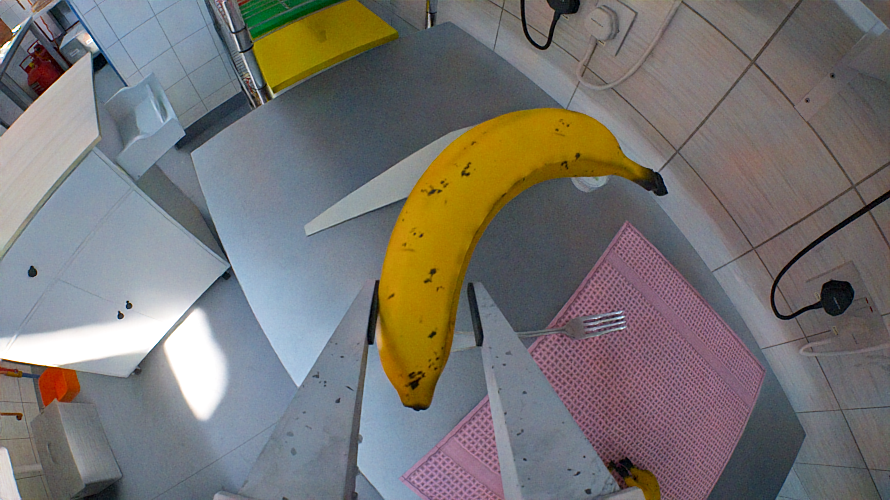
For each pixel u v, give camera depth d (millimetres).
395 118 539
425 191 134
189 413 1053
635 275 460
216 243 1274
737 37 253
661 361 411
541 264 459
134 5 780
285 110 537
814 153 237
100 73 1879
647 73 403
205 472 961
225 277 1271
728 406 382
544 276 453
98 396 978
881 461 203
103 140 555
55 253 505
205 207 1421
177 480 916
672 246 487
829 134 208
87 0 603
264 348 1211
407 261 127
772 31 210
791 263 313
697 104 362
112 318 803
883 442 202
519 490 64
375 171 497
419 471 345
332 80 569
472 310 131
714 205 424
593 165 147
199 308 1237
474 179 132
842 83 166
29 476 540
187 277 1070
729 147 352
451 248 130
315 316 411
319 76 573
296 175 487
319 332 404
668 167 470
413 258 127
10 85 1150
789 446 346
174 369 1116
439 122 541
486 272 450
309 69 632
